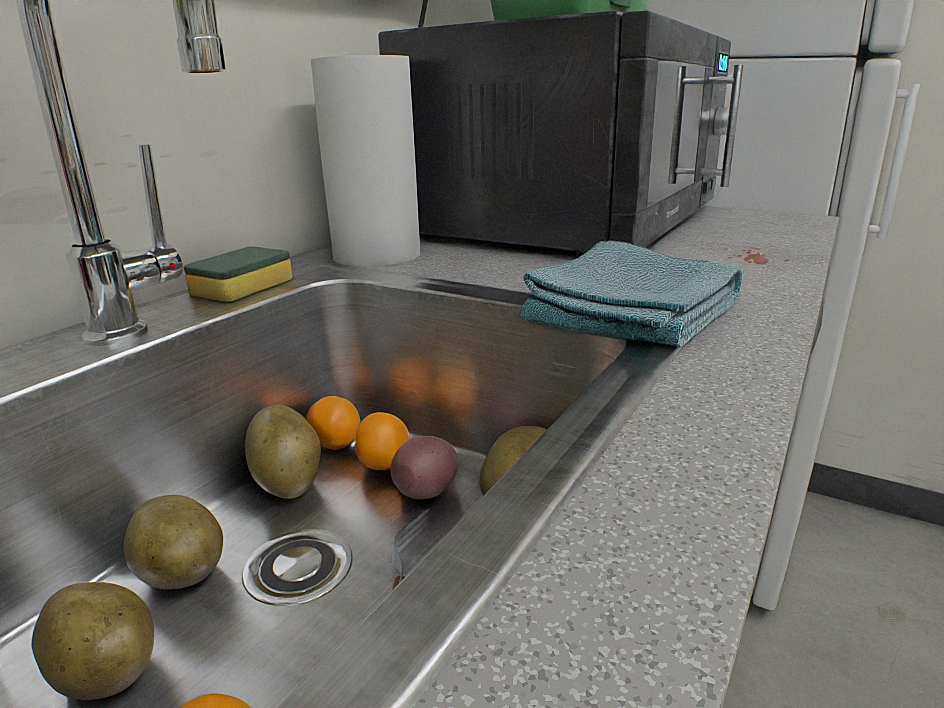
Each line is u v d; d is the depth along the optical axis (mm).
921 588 1403
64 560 464
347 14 776
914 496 1615
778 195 1014
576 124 659
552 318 519
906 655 1234
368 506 575
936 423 1527
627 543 272
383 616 234
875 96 893
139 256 522
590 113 646
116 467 493
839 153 949
